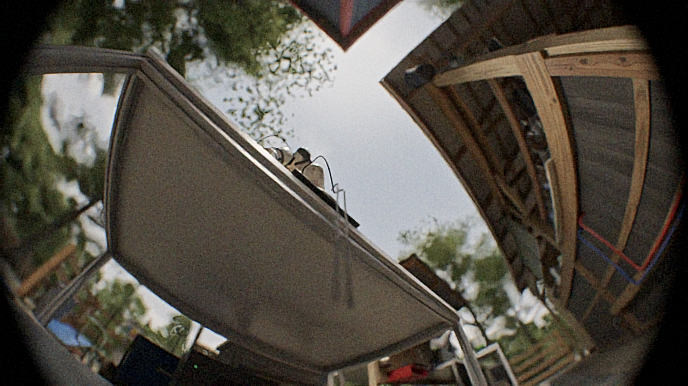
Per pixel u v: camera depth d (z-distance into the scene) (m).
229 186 0.526
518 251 2.897
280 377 1.126
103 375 0.728
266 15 3.732
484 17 1.701
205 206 0.558
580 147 0.598
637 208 0.317
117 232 0.633
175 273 0.734
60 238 13.798
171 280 0.766
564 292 1.649
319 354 1.091
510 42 2.352
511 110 1.154
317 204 0.554
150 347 0.617
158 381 0.519
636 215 0.331
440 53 2.132
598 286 0.812
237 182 0.521
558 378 1.554
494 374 2.615
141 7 2.806
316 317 0.838
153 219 0.587
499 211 3.070
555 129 0.687
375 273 0.619
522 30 2.264
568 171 0.761
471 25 1.976
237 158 0.450
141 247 0.668
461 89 2.326
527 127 2.688
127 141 0.438
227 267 0.687
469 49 2.168
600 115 0.372
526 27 2.176
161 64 0.345
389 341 0.995
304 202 0.505
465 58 2.241
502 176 2.165
